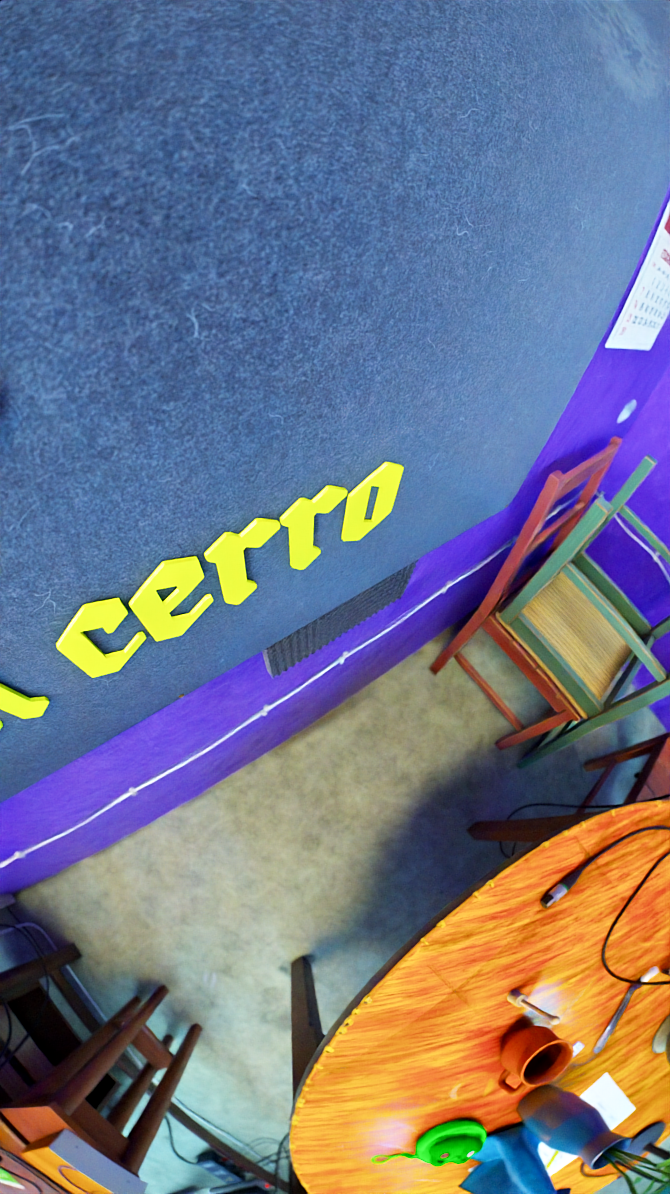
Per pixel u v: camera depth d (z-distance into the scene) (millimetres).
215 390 179
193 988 745
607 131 98
